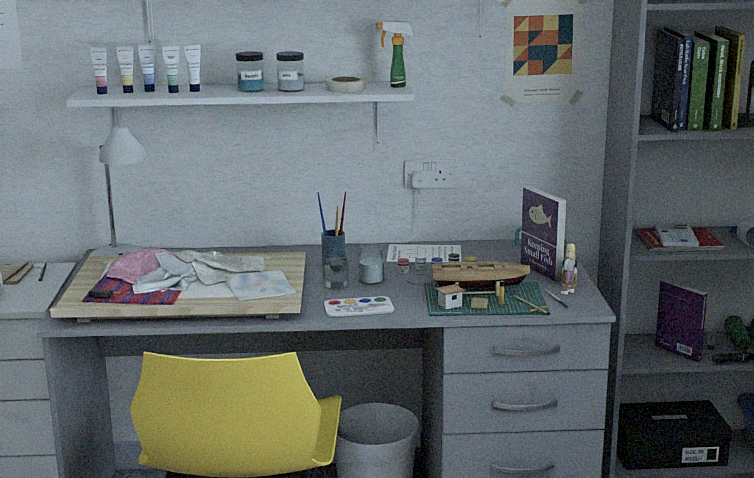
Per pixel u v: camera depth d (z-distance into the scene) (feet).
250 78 9.610
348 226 10.569
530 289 9.323
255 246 10.469
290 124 10.219
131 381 10.988
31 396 9.609
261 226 10.527
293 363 7.687
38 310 9.342
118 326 8.665
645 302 10.858
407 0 9.902
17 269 10.124
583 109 10.306
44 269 10.246
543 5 9.972
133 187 10.343
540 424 9.111
